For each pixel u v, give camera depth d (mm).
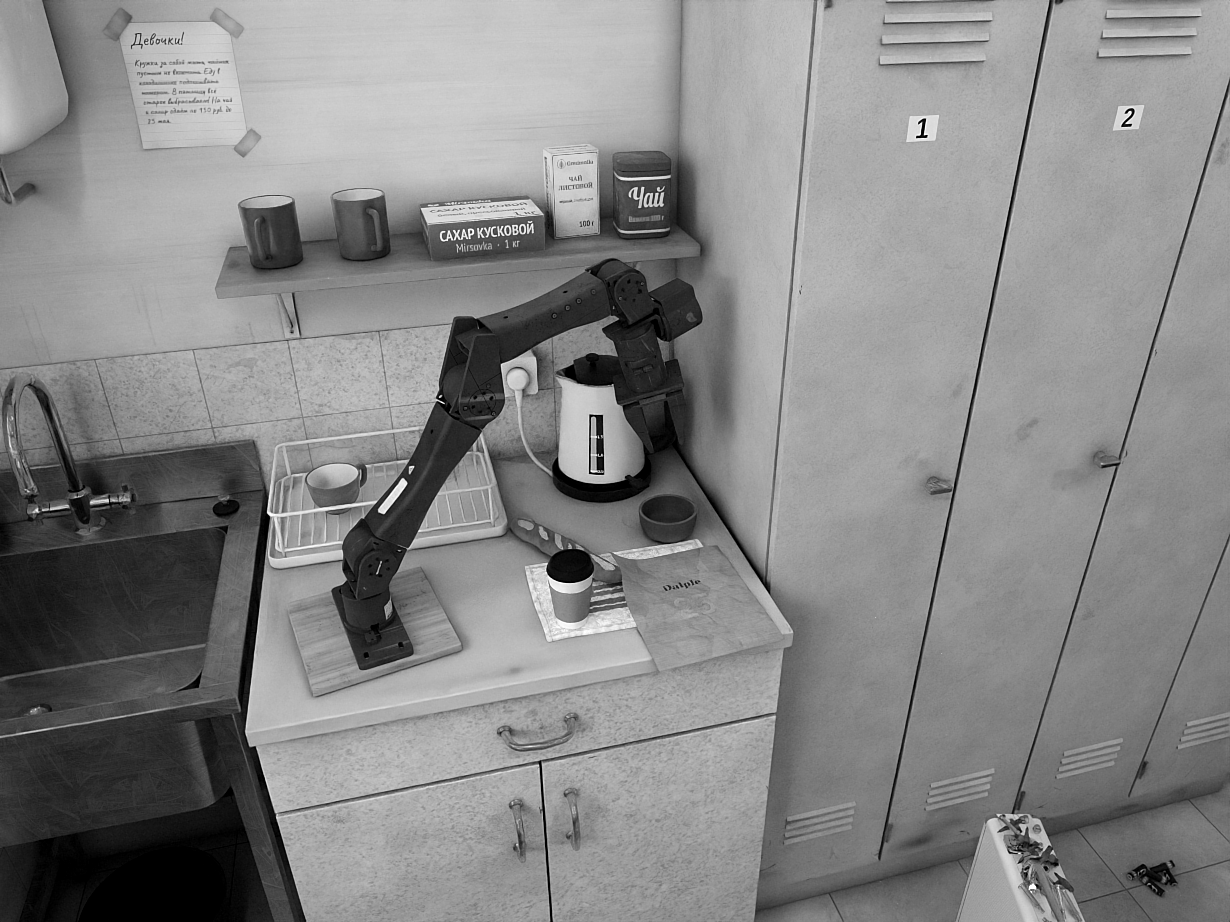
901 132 1131
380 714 1209
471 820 1380
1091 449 1473
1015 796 1893
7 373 1473
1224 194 1300
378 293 1568
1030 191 1217
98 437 1560
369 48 1387
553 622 1344
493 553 1501
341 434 1670
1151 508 1577
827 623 1508
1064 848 2010
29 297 1431
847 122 1108
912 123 1129
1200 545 1658
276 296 1436
